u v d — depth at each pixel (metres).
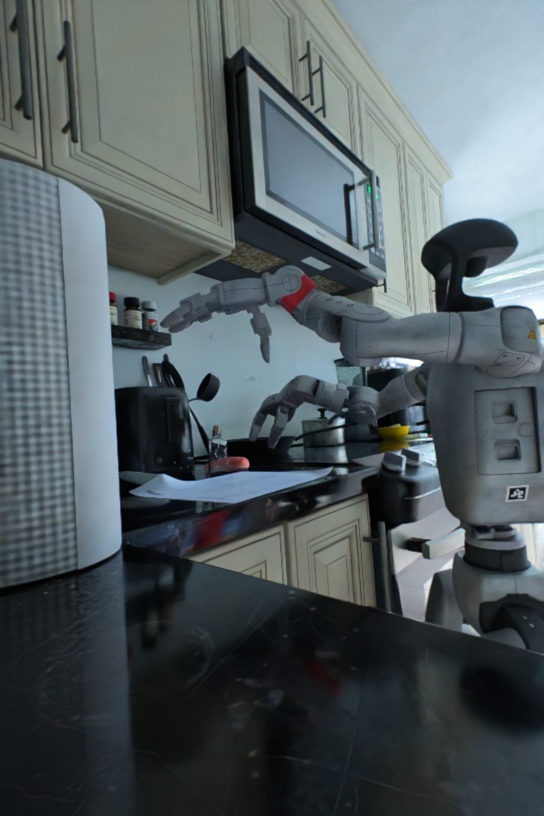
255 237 1.121
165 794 0.105
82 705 0.141
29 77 0.681
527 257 3.037
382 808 0.097
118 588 0.245
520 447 0.567
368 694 0.137
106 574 0.272
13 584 0.257
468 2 1.470
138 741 0.123
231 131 1.041
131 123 0.826
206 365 1.357
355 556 0.746
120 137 0.804
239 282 0.619
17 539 0.259
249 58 1.030
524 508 0.586
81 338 0.295
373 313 0.527
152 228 0.932
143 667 0.161
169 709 0.136
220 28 1.046
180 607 0.213
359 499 0.763
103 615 0.210
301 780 0.106
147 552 0.315
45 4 0.711
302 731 0.122
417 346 0.513
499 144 2.242
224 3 1.064
